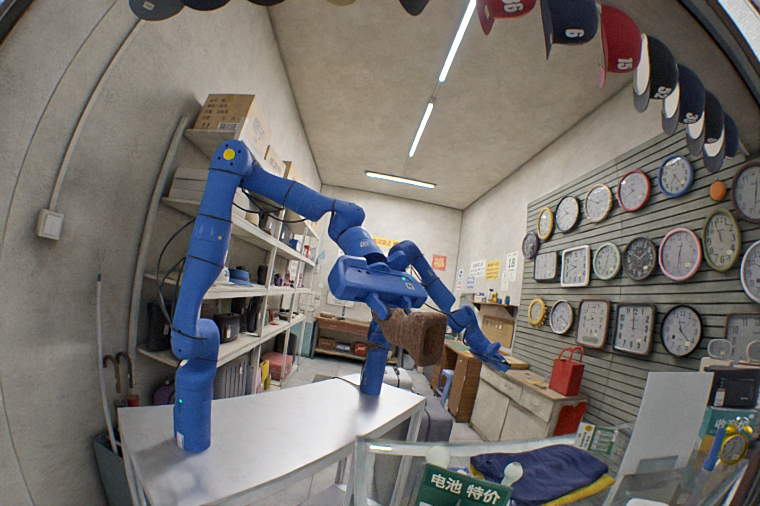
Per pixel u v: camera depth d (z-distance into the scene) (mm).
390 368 2499
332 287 443
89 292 728
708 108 357
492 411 2273
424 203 5451
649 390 409
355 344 5084
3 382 286
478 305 3967
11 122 227
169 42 799
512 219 3392
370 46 1849
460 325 894
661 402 390
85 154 602
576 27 356
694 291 870
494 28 1423
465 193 4621
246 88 1655
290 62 2103
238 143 535
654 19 348
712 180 753
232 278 1682
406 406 1067
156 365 1200
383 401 1092
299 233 3786
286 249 2309
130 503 610
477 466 490
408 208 5417
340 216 627
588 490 356
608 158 1712
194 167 1349
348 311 5139
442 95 2326
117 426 808
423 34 1641
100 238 766
